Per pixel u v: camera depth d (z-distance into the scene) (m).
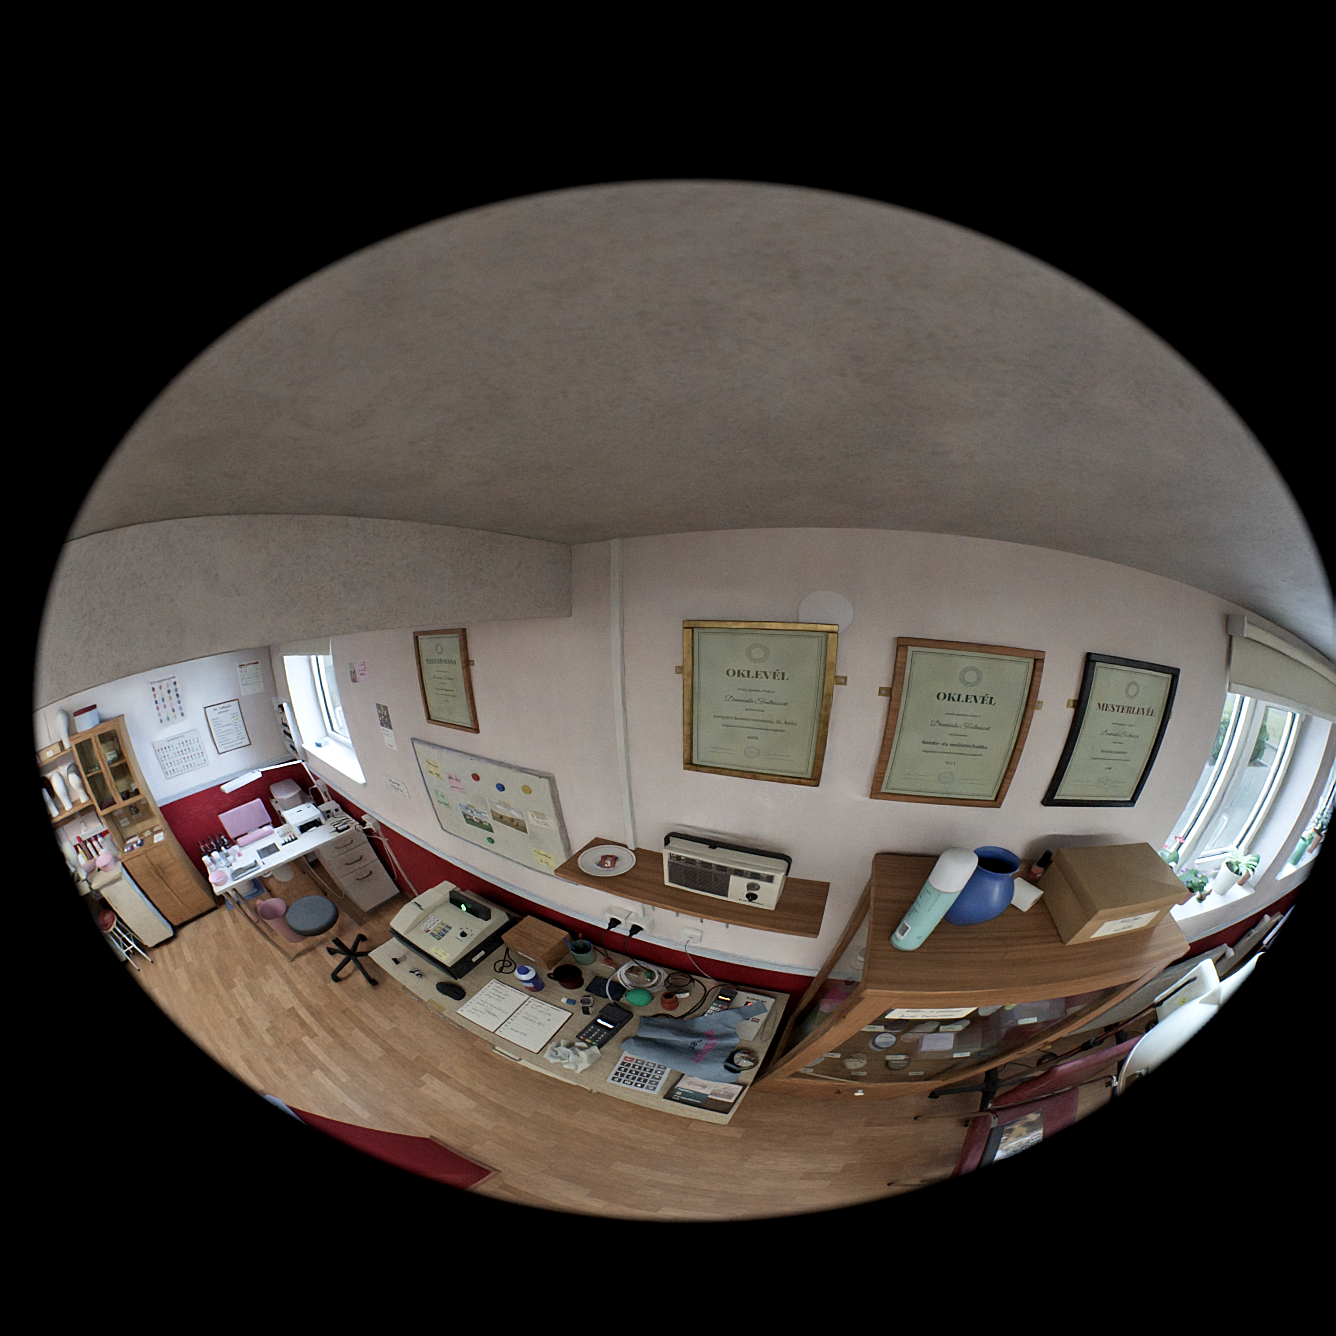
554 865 0.973
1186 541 0.146
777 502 0.403
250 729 1.727
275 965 0.784
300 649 1.401
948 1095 0.407
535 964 0.935
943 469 0.231
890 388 0.128
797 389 0.148
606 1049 0.602
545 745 0.845
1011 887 0.348
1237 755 0.321
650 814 0.794
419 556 0.396
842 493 0.345
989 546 0.429
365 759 1.338
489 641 0.821
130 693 0.663
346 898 1.646
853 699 0.580
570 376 0.131
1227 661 0.242
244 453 0.082
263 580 0.218
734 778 0.696
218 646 0.186
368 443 0.151
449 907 1.019
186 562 0.124
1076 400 0.067
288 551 0.234
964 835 0.563
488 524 0.453
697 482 0.340
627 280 0.051
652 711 0.716
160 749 0.924
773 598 0.579
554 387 0.141
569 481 0.320
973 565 0.450
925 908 0.341
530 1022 0.665
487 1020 0.636
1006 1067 0.438
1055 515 0.256
